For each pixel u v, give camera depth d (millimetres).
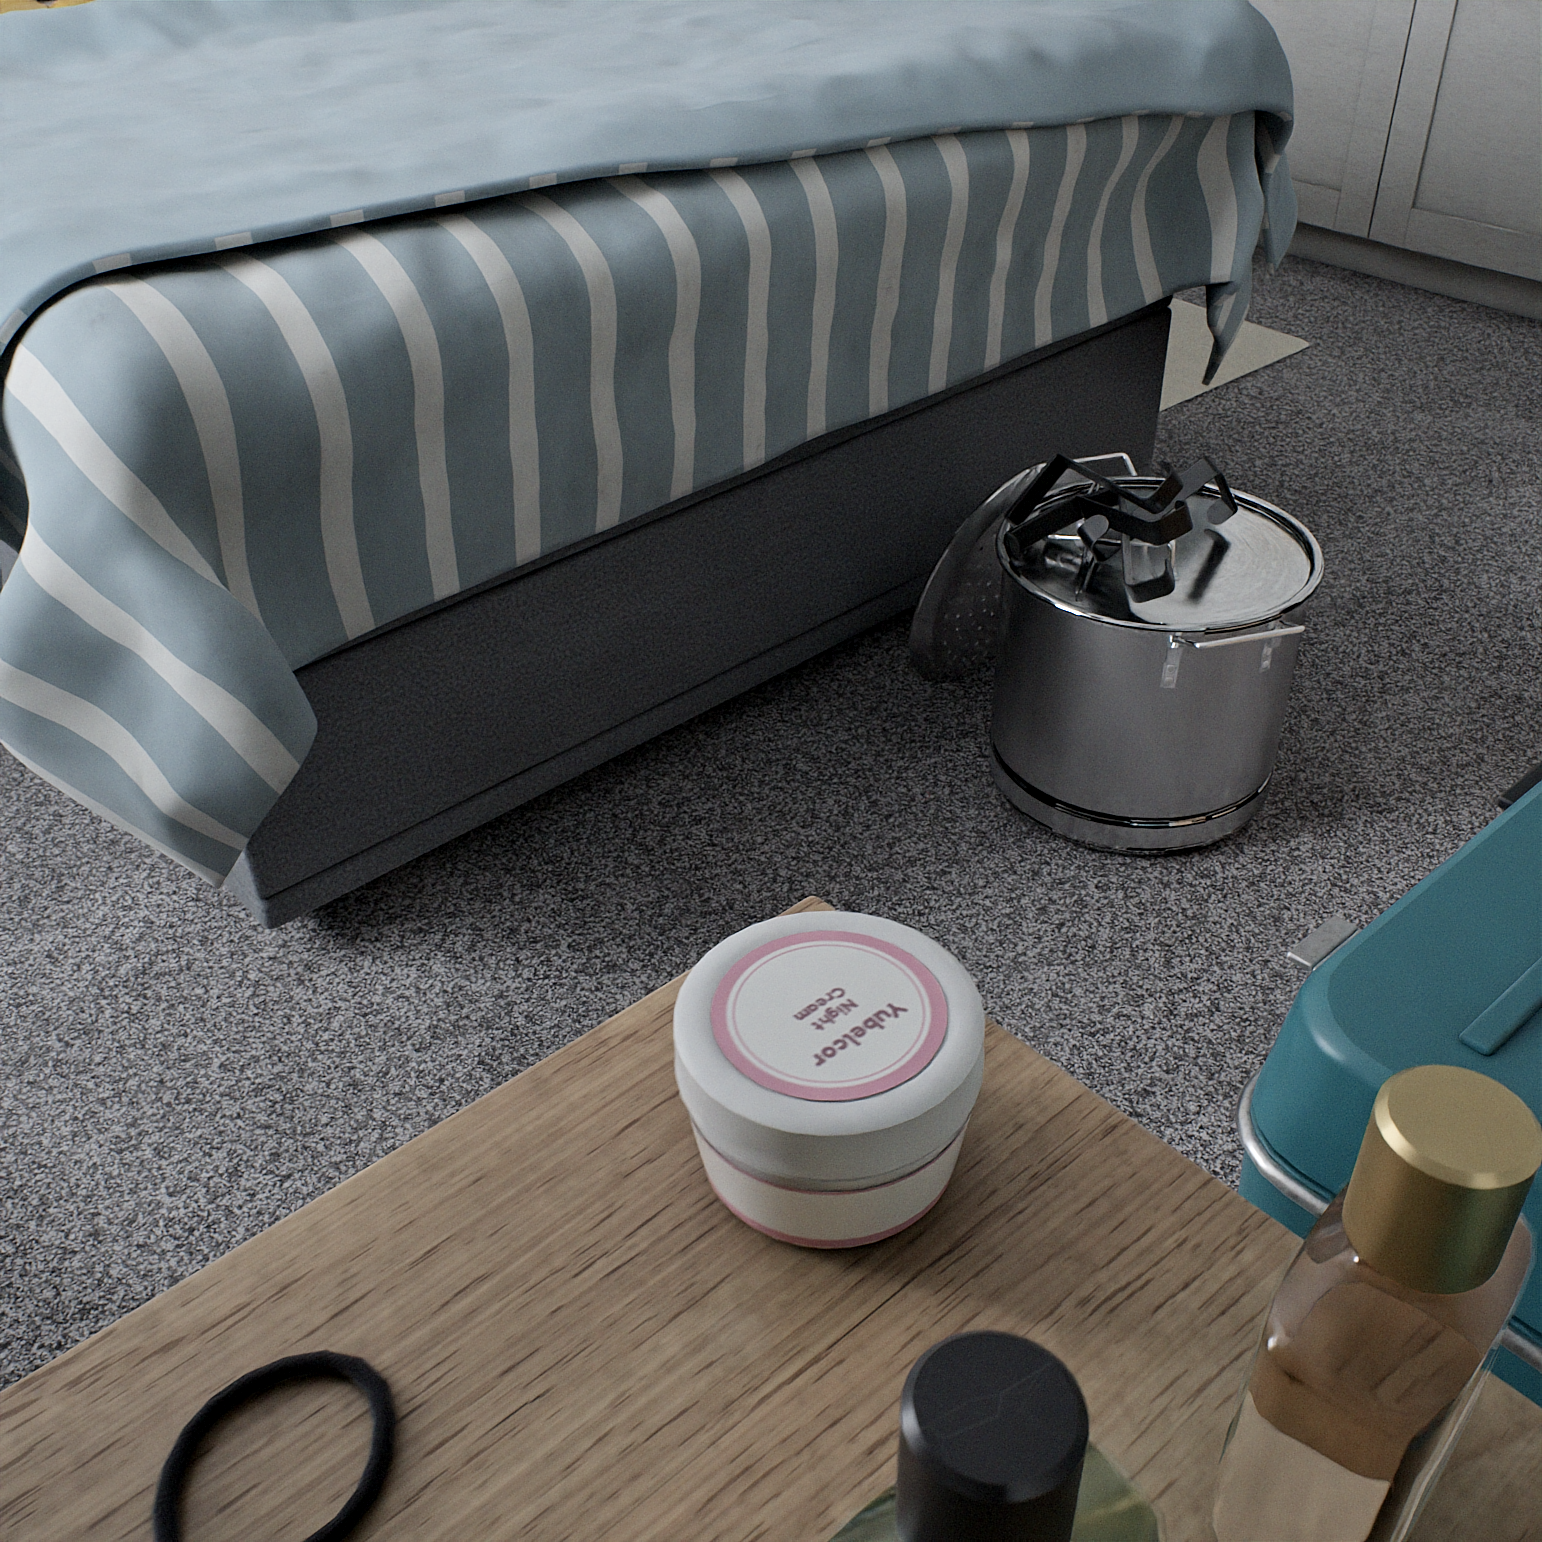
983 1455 190
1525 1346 499
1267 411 2496
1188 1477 292
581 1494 293
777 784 1742
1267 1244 333
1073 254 1780
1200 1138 1327
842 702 1868
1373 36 2726
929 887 1596
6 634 1176
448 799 1562
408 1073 1412
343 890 1523
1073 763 1572
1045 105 1599
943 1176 332
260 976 1520
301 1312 326
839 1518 288
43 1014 1486
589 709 1638
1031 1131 359
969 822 1678
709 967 339
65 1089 1409
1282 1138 553
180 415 1137
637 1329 321
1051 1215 340
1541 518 2186
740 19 1736
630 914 1575
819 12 1763
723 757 1785
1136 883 1591
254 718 1195
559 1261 334
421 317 1246
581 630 1581
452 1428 304
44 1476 299
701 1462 297
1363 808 1679
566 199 1367
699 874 1622
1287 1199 563
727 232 1412
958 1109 317
